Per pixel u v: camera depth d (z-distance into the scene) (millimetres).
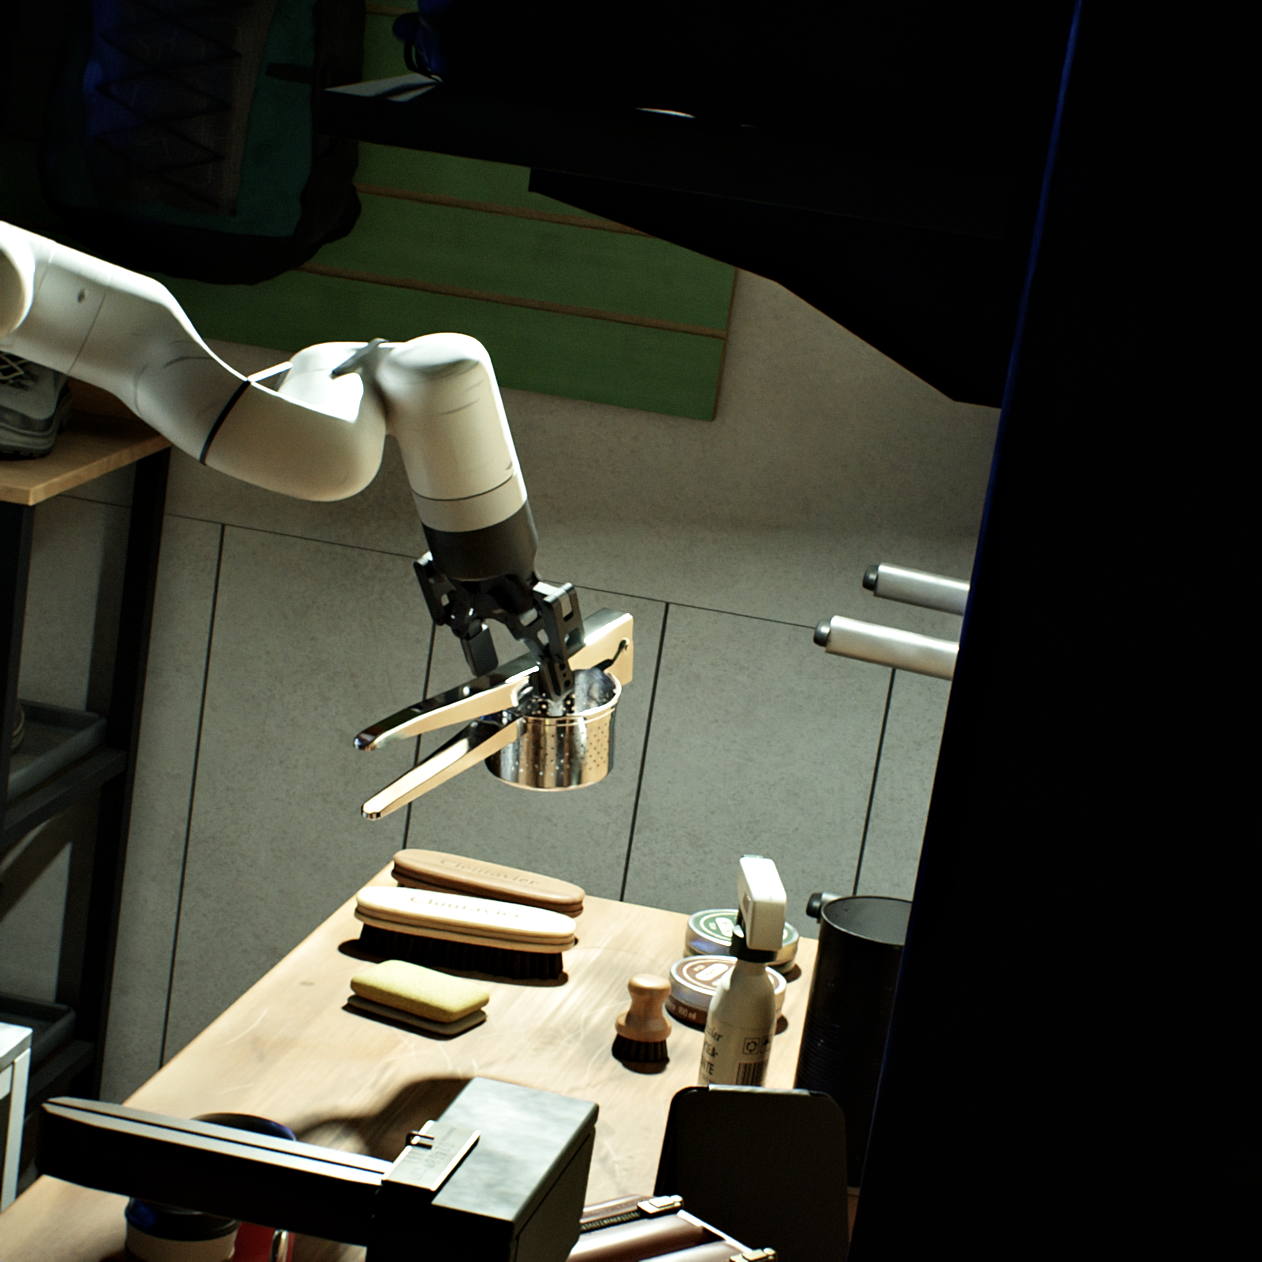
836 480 3528
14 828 3452
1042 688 1160
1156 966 1175
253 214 3389
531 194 3506
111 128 3357
